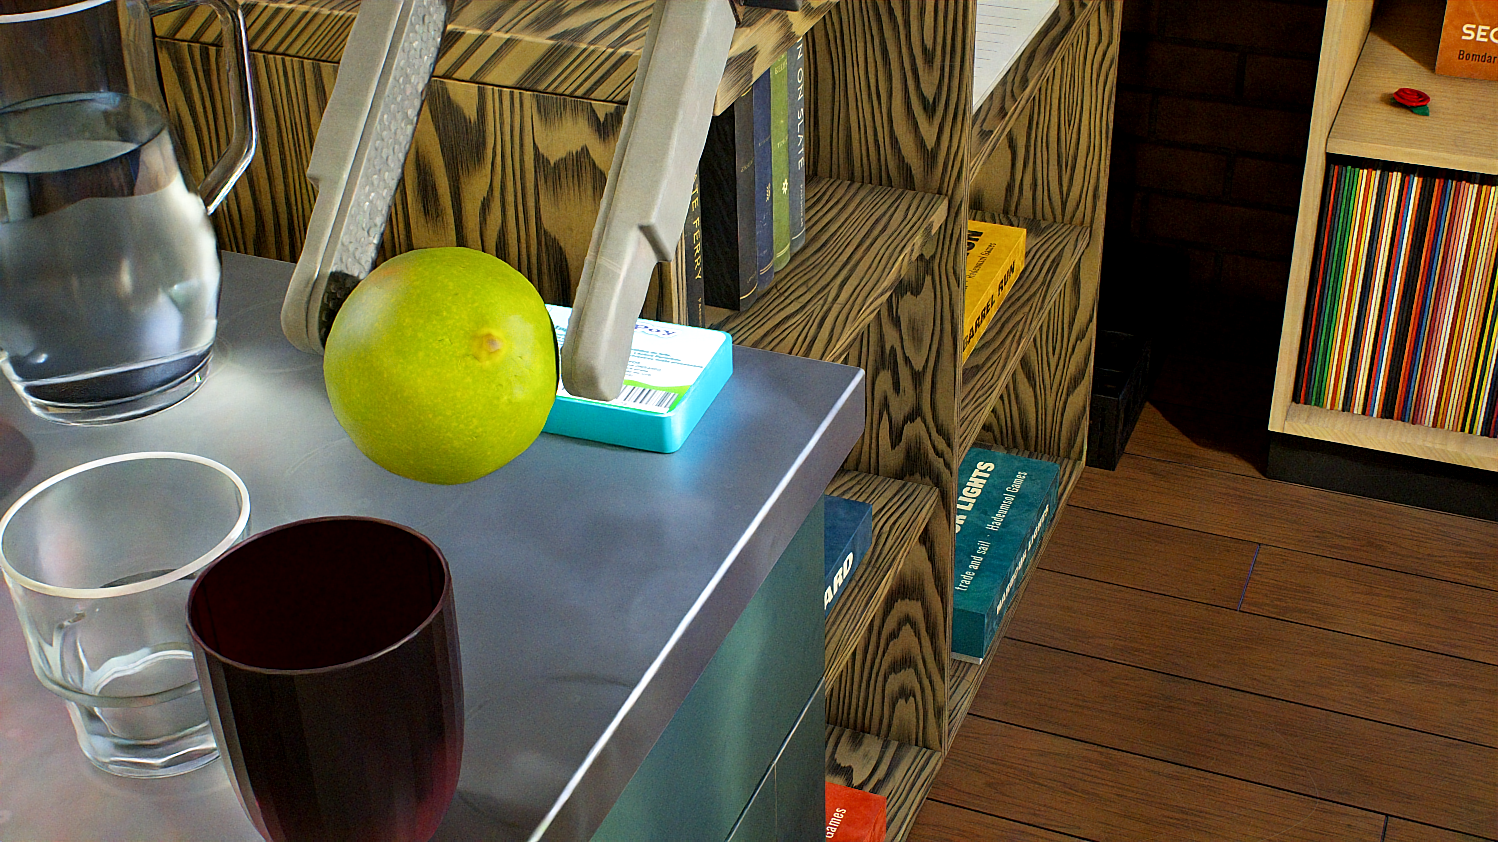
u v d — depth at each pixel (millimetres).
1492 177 2139
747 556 788
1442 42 2255
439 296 485
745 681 880
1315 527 2329
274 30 1042
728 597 776
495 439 490
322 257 519
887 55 1514
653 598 751
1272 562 2272
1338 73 2121
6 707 704
